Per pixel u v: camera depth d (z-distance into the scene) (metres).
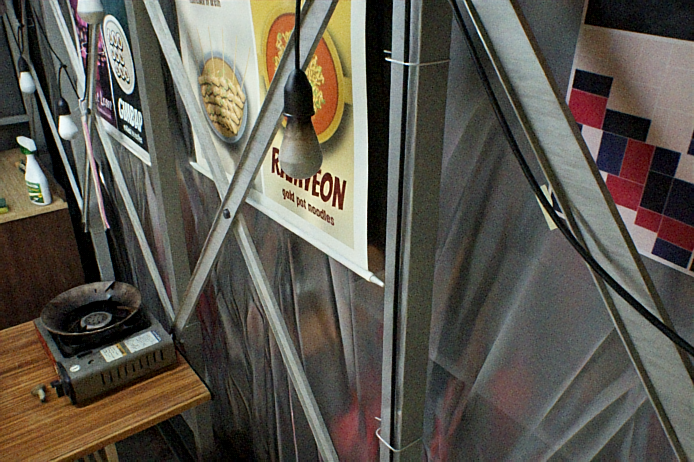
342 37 0.837
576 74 0.598
